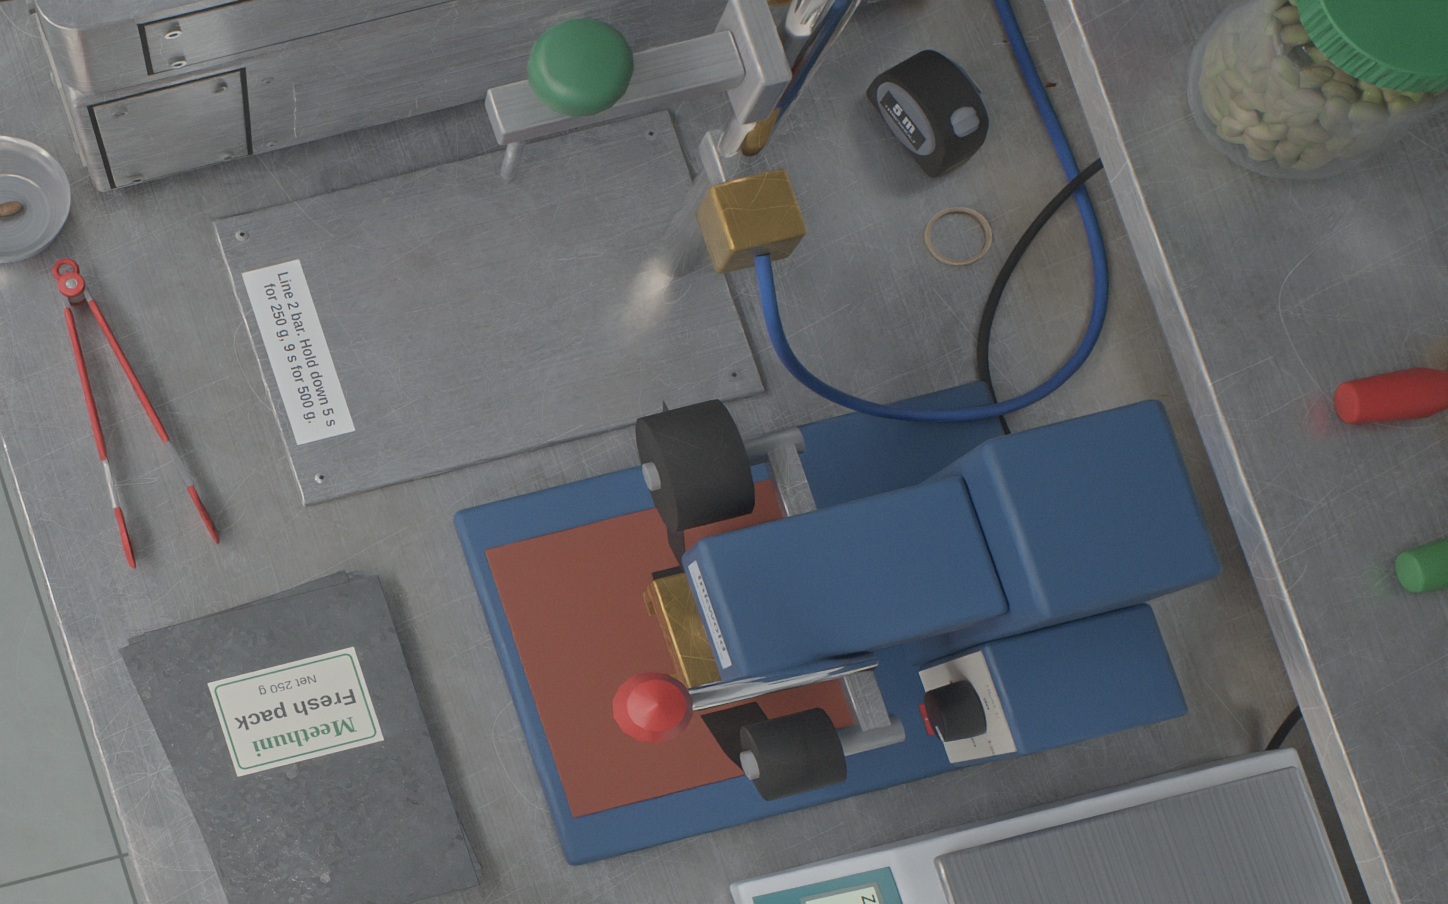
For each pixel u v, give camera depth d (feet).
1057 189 4.928
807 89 4.949
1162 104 3.177
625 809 4.715
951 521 4.004
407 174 4.909
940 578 3.996
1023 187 4.929
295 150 4.940
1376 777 3.094
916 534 4.002
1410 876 3.083
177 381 4.897
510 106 3.584
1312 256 3.158
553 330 4.877
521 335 4.877
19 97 4.952
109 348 4.903
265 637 4.783
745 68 3.589
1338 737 3.101
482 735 4.828
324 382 4.867
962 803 4.813
